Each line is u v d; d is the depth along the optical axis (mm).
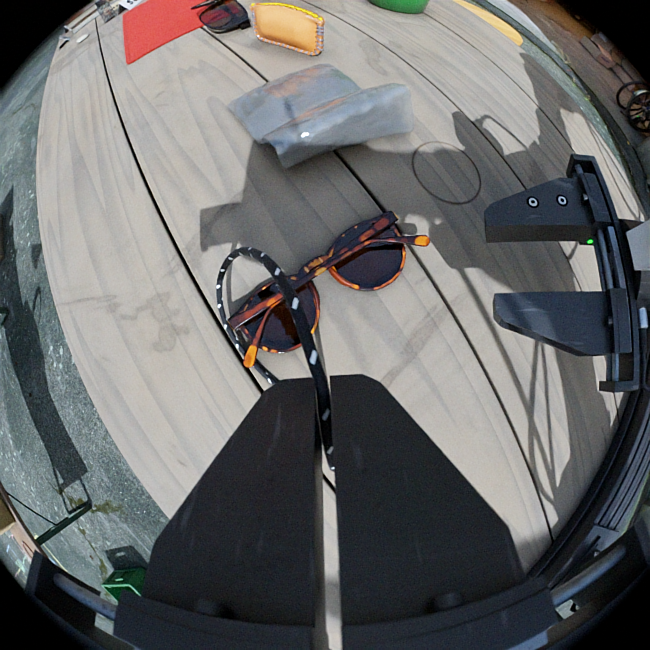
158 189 215
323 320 215
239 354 222
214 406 210
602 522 176
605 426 220
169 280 212
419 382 216
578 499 216
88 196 212
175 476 207
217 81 221
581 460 218
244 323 199
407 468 60
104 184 213
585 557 163
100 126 215
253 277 215
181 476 207
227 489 58
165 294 212
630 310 101
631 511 978
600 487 201
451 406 216
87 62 219
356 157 221
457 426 215
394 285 218
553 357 220
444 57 231
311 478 60
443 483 55
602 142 238
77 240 211
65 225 210
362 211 219
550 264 223
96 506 894
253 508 54
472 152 225
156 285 212
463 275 220
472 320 218
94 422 914
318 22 169
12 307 910
